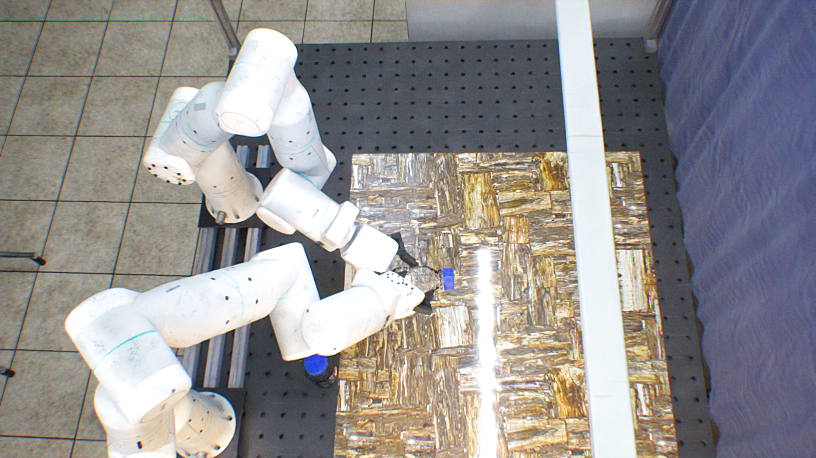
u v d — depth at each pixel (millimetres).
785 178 1285
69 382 2520
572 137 732
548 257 1818
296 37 3104
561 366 1700
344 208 1470
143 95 3023
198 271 1828
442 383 1700
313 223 1463
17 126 2995
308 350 1267
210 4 1955
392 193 1921
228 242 1861
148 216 2779
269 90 1206
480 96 2036
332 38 3090
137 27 3182
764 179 1366
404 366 1723
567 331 1735
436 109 2026
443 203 1899
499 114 2007
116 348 931
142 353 937
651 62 2049
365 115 2032
